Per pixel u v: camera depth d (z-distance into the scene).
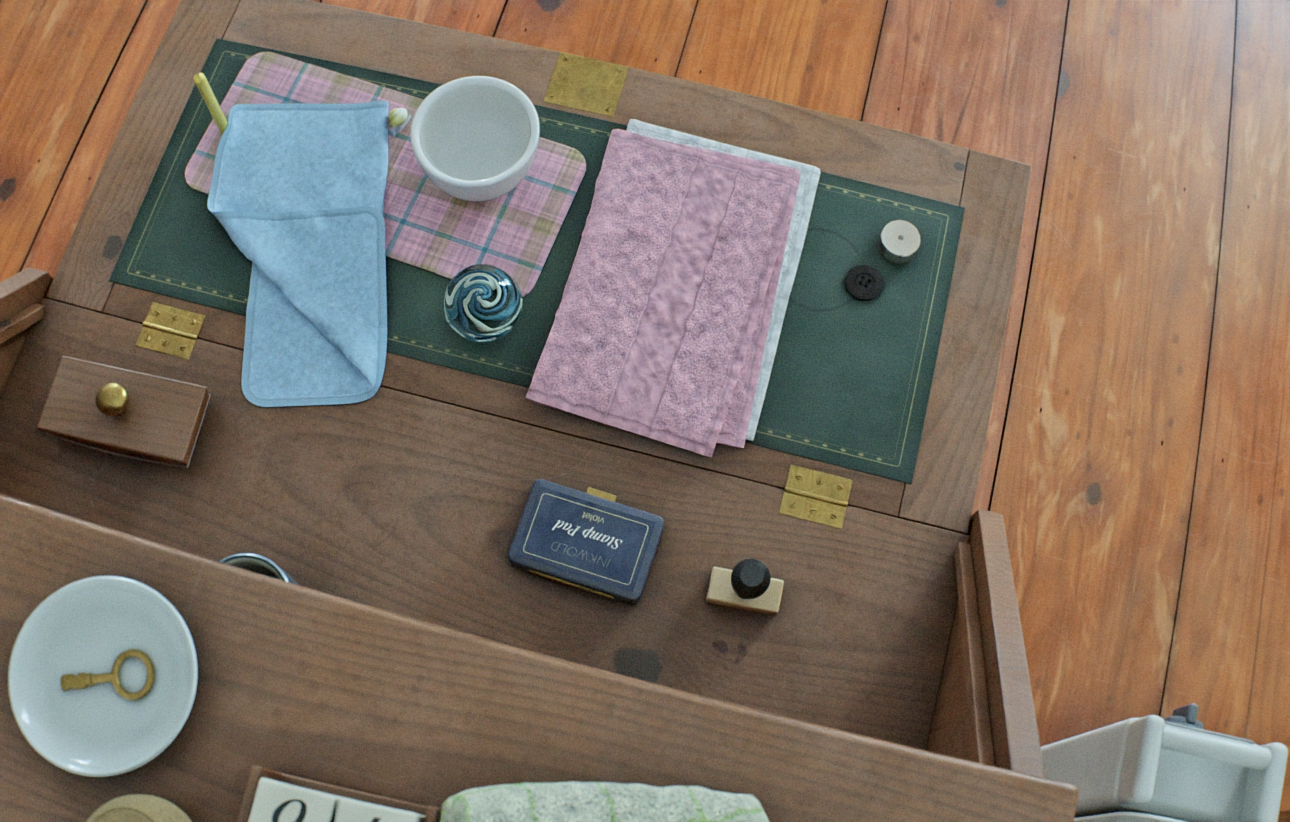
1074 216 1.949
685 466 1.029
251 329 1.064
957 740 0.864
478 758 0.684
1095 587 1.764
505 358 1.057
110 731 0.682
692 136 1.115
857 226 1.096
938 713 0.950
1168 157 1.985
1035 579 1.768
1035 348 1.878
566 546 0.990
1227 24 2.071
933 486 1.023
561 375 1.035
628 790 0.659
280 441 1.034
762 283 1.062
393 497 1.020
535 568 0.985
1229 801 1.117
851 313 1.070
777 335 1.060
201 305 1.072
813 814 0.675
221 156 1.110
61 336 1.063
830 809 0.676
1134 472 1.817
